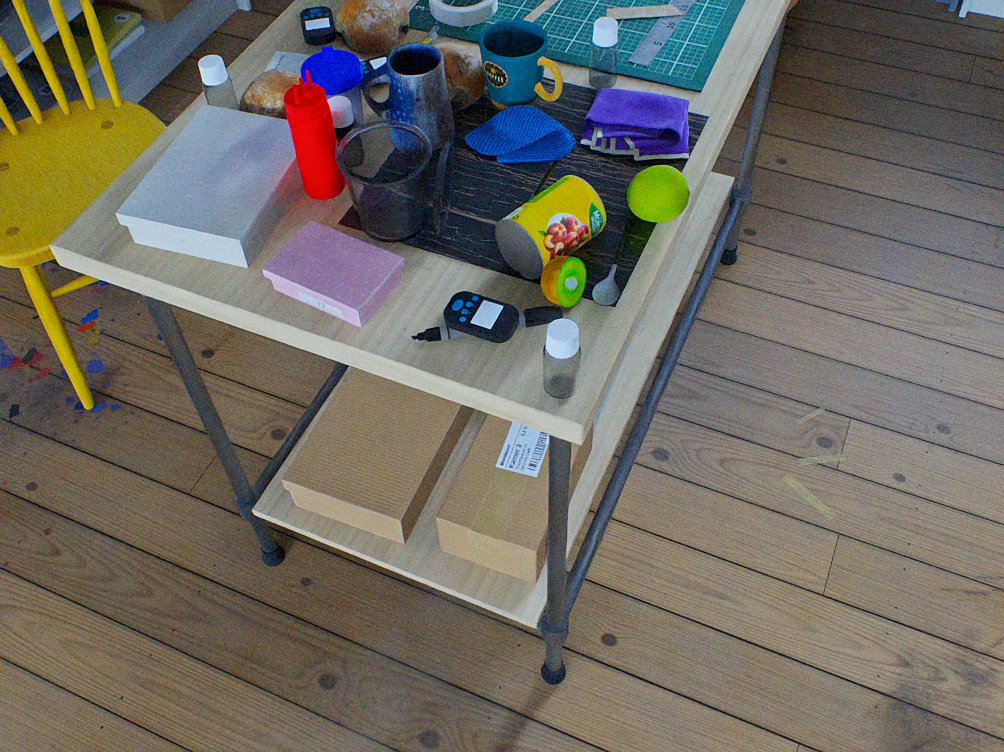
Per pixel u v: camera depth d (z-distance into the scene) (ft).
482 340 3.432
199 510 6.385
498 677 5.639
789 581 5.948
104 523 6.347
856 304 7.296
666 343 7.123
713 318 7.256
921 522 6.165
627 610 5.866
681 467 6.470
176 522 6.335
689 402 6.793
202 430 6.777
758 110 6.470
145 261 3.725
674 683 5.585
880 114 8.648
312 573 6.081
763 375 6.916
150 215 3.641
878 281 7.430
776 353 7.034
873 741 5.354
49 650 5.826
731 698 5.522
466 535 5.052
